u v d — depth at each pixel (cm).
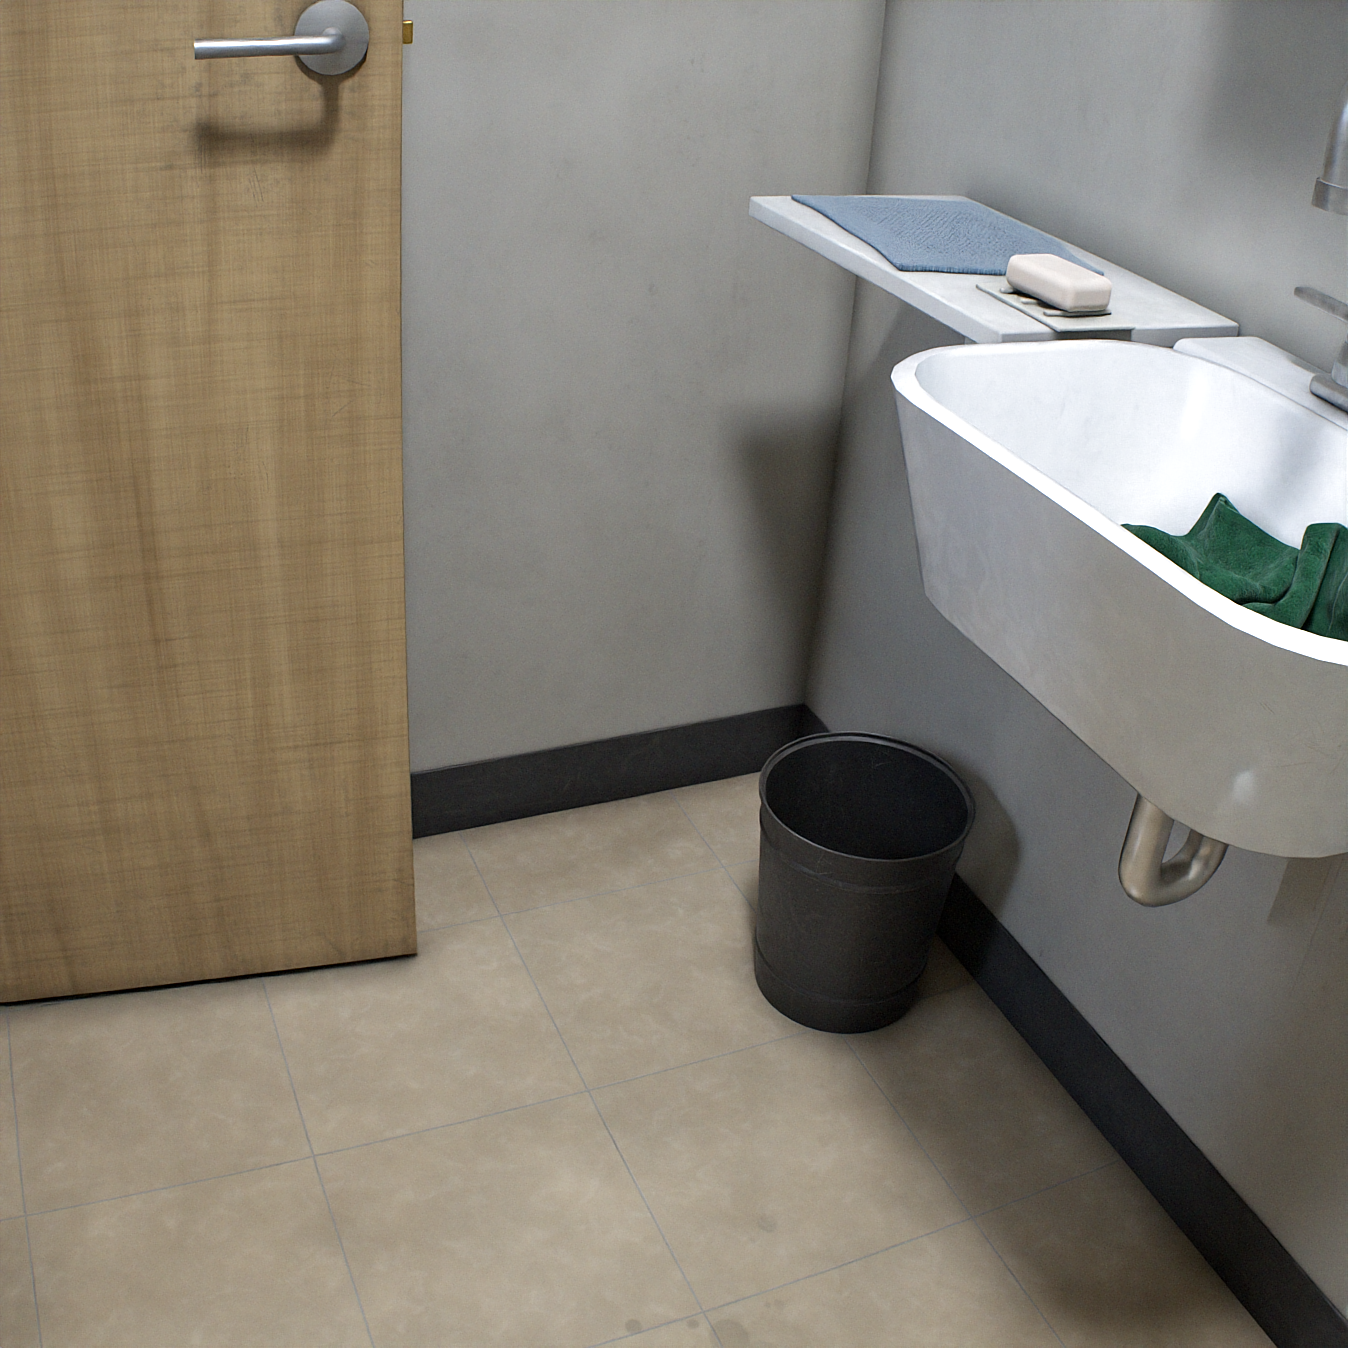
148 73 111.3
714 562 184.4
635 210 156.7
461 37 139.7
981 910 166.3
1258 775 72.7
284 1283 127.4
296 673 143.9
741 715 198.2
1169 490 107.3
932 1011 164.8
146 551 132.7
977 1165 145.0
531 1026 159.4
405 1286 128.5
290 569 138.1
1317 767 70.8
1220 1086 130.6
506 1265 131.5
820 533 188.7
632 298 161.9
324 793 152.0
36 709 137.2
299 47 108.2
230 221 119.8
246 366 126.8
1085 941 148.7
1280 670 67.7
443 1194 138.3
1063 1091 154.4
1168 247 121.5
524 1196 138.9
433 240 149.5
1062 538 80.3
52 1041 150.8
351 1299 126.7
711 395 172.2
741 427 176.1
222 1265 128.4
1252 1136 126.8
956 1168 144.6
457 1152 143.1
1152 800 79.9
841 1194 141.2
